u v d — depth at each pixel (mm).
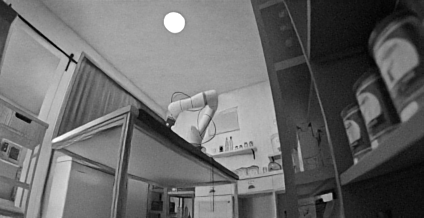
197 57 3052
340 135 424
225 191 2516
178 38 2705
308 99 895
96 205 1749
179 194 2960
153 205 3263
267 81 3528
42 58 2770
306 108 974
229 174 1957
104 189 1901
